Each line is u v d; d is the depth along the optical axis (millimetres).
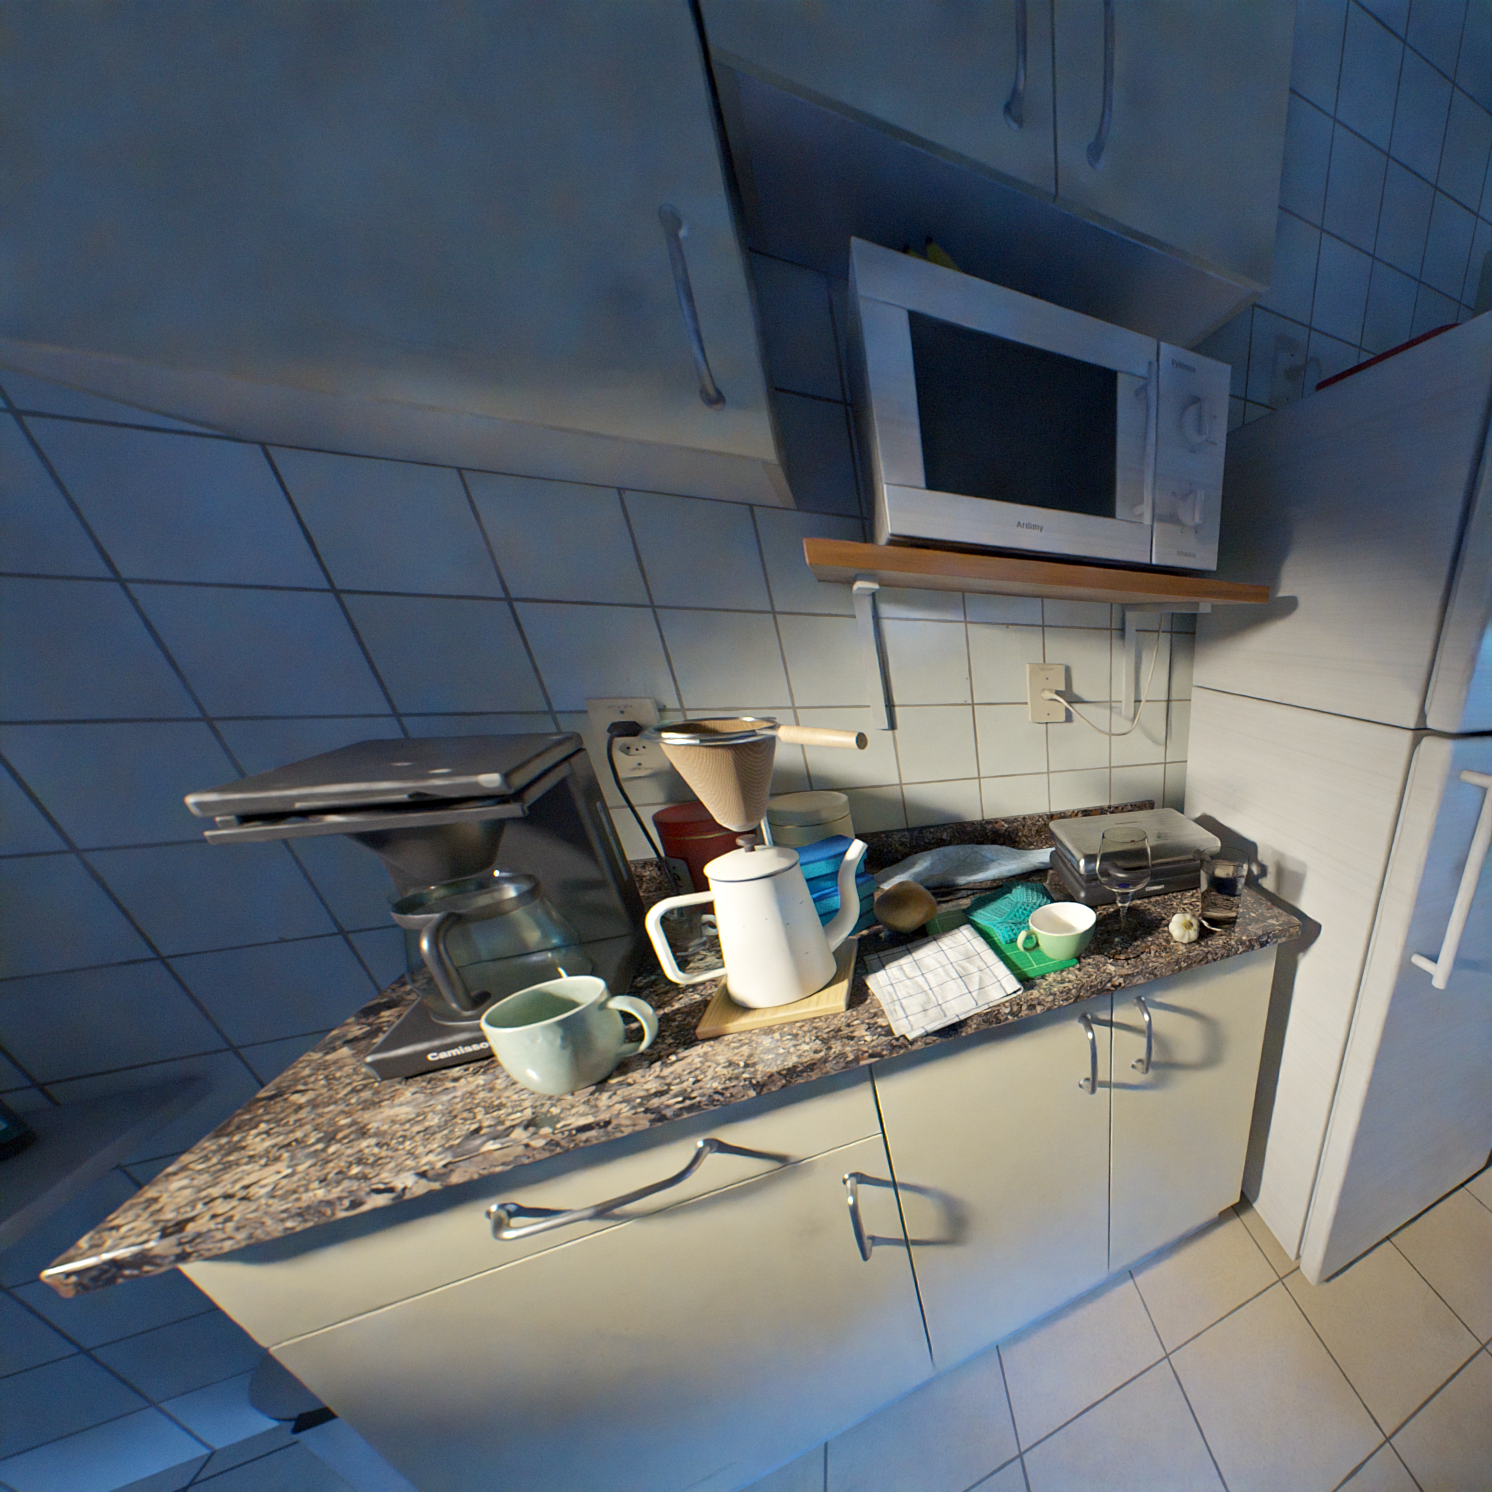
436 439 558
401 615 694
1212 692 1169
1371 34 989
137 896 674
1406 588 737
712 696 872
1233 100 657
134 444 571
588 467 643
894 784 1052
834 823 871
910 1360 894
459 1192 508
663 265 495
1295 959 1060
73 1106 696
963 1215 834
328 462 630
